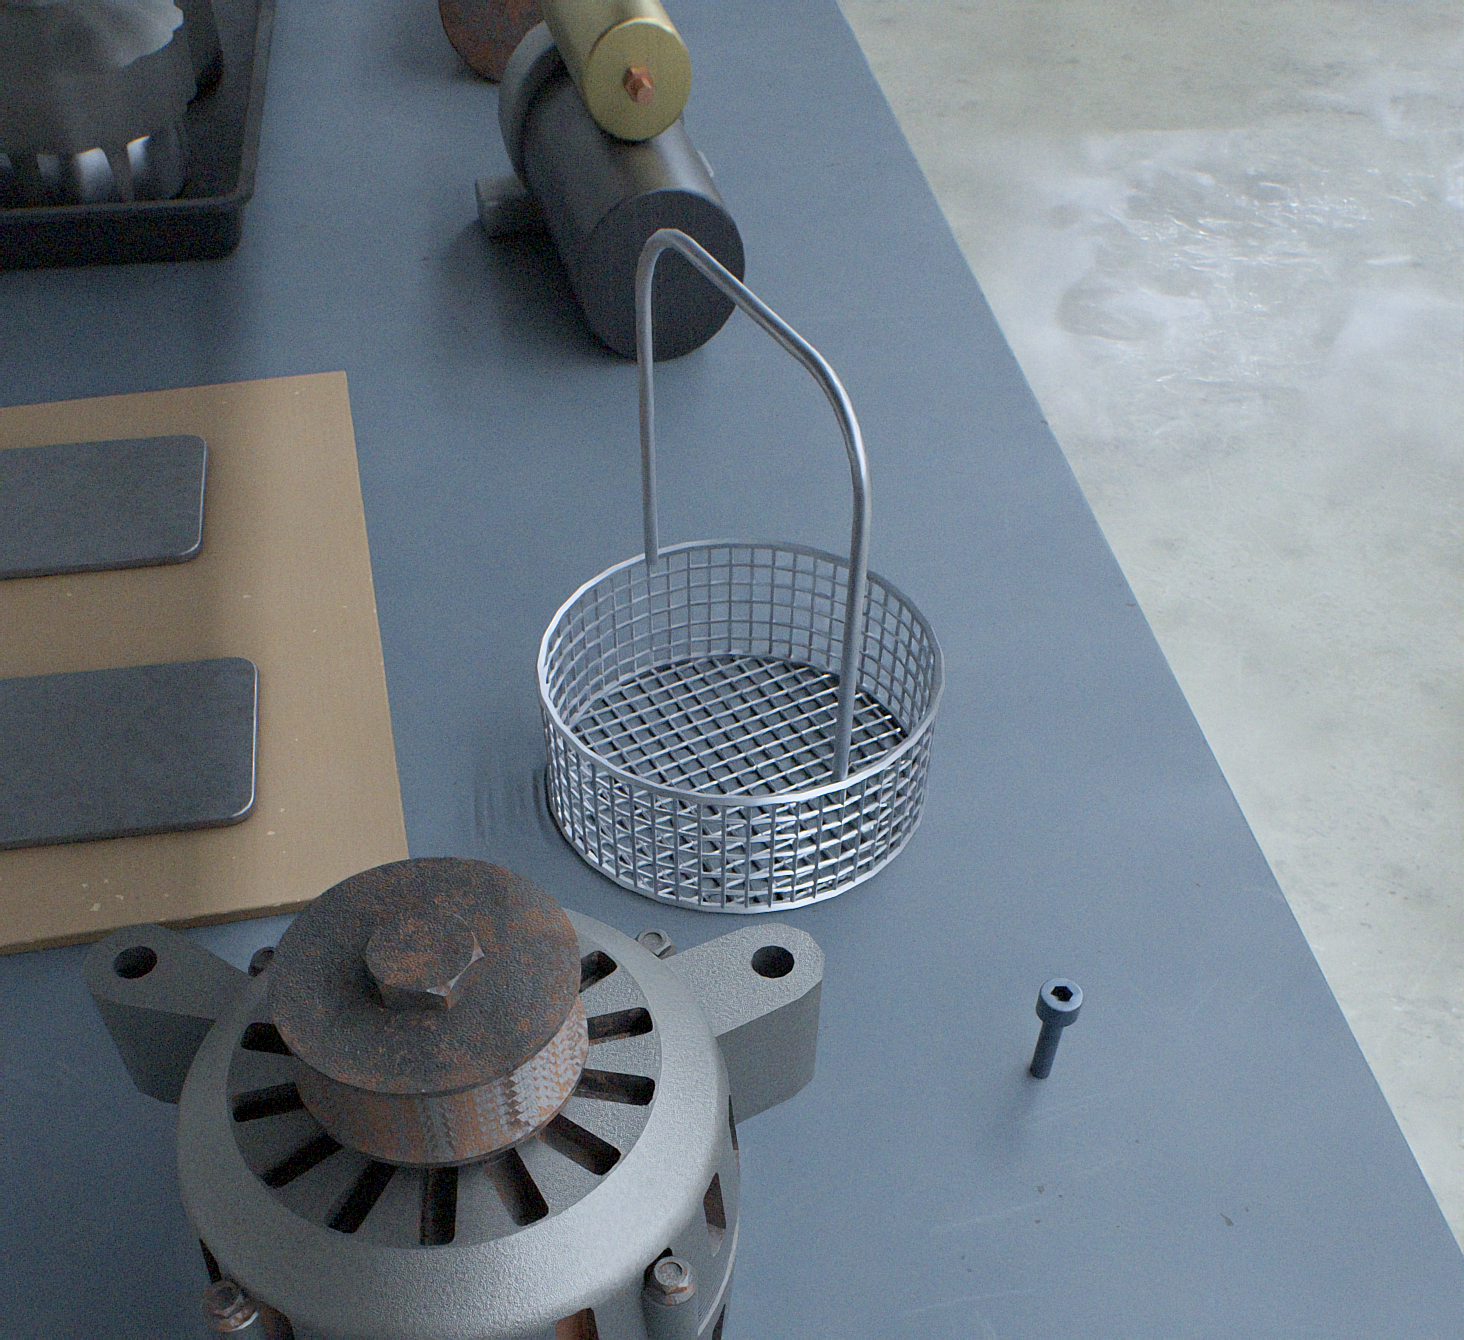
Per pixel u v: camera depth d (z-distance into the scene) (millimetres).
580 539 674
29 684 603
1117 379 1080
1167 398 1066
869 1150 488
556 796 565
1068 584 655
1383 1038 742
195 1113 351
